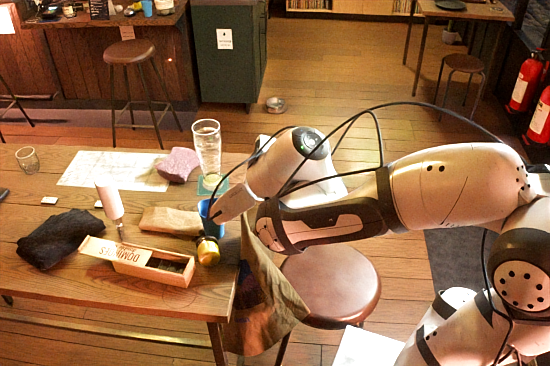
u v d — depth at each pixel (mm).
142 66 3324
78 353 1974
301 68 4057
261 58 3522
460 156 527
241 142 3201
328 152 748
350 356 1080
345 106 3534
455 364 628
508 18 3054
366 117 3405
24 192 1331
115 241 1168
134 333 1721
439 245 2401
